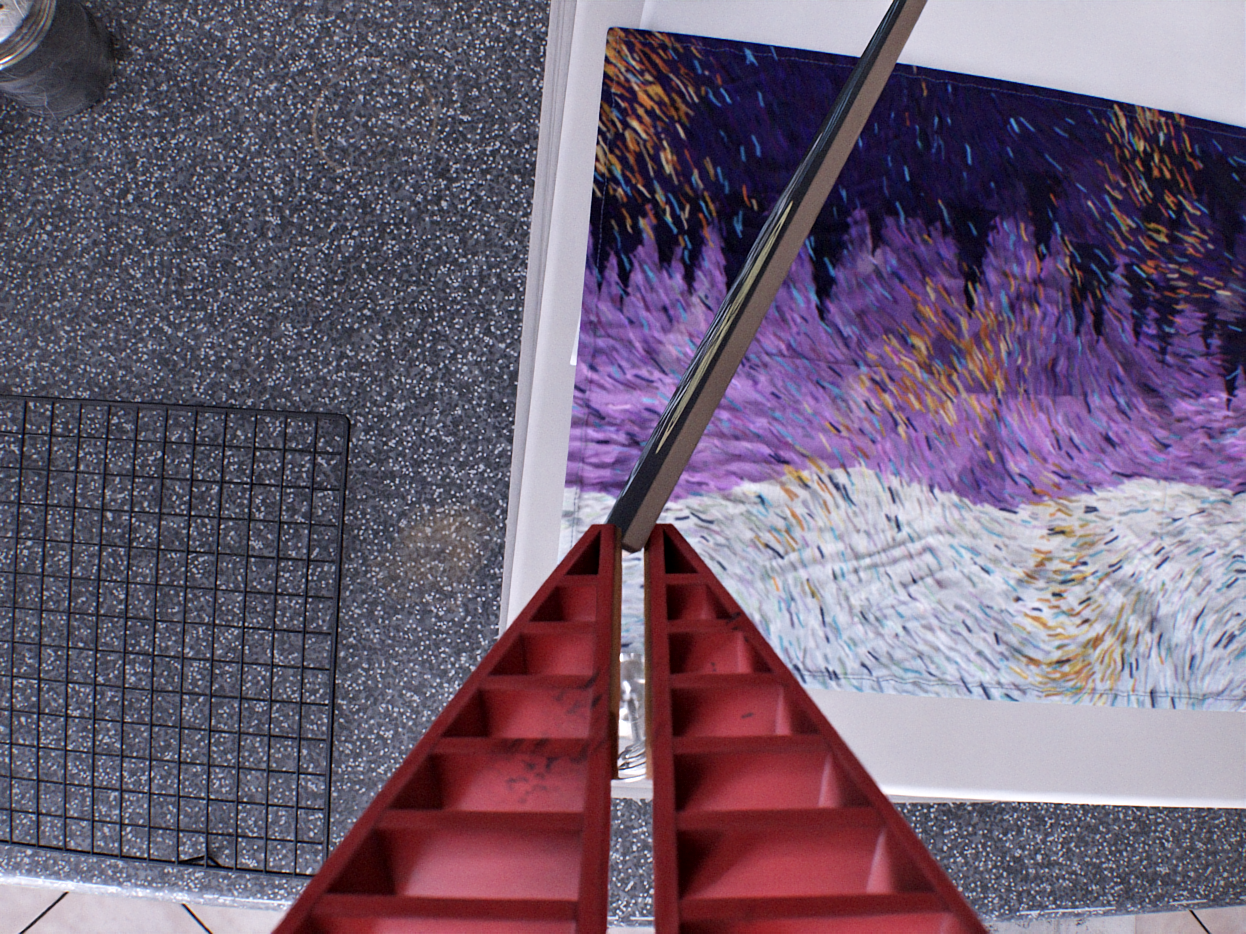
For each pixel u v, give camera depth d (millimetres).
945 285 530
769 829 110
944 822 535
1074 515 532
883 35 204
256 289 526
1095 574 532
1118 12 537
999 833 536
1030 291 532
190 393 524
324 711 524
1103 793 531
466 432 529
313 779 523
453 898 102
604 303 523
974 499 530
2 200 521
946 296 530
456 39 531
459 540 528
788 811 111
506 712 136
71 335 522
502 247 530
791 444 526
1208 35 540
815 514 526
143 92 525
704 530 524
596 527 171
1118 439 533
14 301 521
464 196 530
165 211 524
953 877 535
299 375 526
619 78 526
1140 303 535
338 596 510
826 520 527
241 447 510
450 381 529
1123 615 532
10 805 501
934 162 531
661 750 121
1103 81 536
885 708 527
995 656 529
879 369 528
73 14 471
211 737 522
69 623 505
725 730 137
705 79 527
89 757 519
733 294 310
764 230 364
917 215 530
